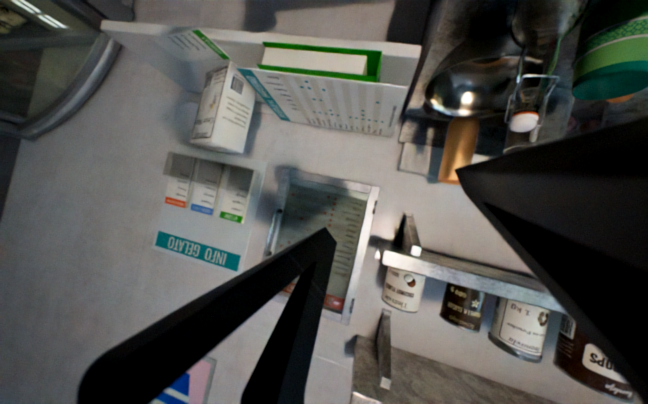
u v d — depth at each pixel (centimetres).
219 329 5.2
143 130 98.8
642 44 28.3
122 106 101.8
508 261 69.4
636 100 46.7
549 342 66.2
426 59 49.6
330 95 57.0
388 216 76.9
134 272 95.5
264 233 85.2
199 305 5.4
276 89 60.6
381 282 76.1
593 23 32.3
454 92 51.7
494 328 57.2
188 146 93.9
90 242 100.9
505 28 38.3
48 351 101.9
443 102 52.4
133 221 97.0
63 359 100.0
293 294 8.1
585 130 55.4
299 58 50.3
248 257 85.9
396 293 58.0
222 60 63.6
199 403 85.6
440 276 49.0
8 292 108.7
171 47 62.6
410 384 57.9
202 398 85.4
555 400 65.1
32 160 110.6
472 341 70.0
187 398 86.6
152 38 60.4
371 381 55.7
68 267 102.5
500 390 64.1
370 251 77.4
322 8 85.9
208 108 67.3
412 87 67.6
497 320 56.8
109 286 97.5
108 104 103.4
